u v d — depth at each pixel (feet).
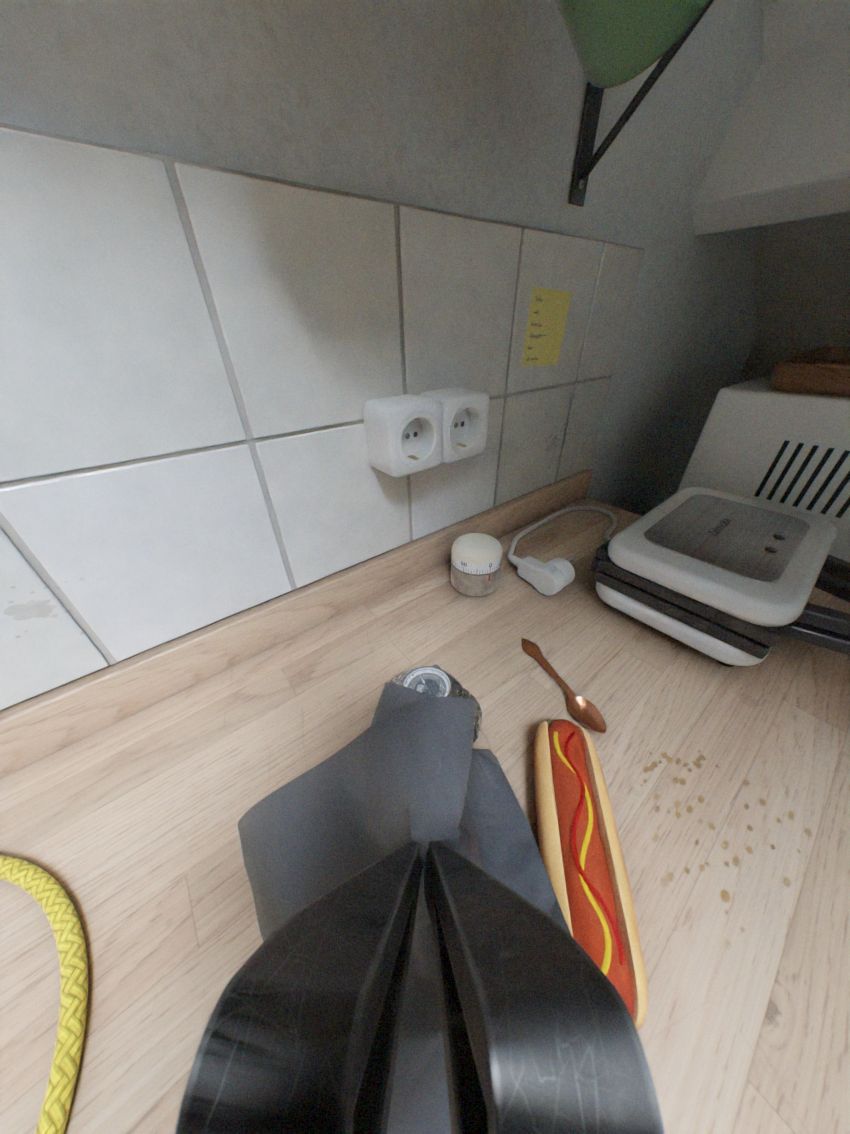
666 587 1.134
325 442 1.048
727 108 1.564
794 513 1.381
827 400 1.394
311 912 0.219
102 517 0.803
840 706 1.023
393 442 1.030
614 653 1.189
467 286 1.116
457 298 1.112
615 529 1.879
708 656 1.175
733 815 0.803
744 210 1.623
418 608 1.383
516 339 1.335
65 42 0.556
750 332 2.932
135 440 0.781
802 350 2.985
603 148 1.147
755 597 0.976
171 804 0.832
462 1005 0.193
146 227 0.660
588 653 1.190
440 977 0.269
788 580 1.036
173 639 1.039
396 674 1.127
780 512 1.390
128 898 0.699
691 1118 0.505
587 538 1.806
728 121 1.606
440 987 0.267
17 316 0.614
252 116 0.707
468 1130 0.197
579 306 1.471
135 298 0.689
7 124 0.541
